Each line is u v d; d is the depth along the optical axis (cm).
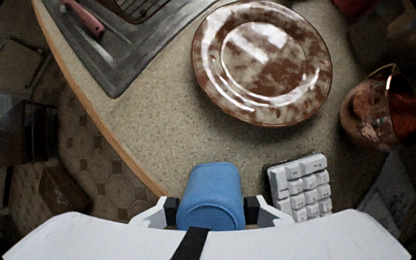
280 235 6.2
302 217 15.1
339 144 17.9
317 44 17.4
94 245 5.1
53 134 123.4
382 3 15.3
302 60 18.5
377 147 11.4
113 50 22.6
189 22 21.0
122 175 115.2
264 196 18.6
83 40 23.1
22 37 84.0
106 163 117.3
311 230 6.0
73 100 125.8
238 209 9.5
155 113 20.6
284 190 15.9
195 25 21.0
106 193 115.7
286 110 17.4
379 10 17.2
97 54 22.3
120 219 113.1
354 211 6.4
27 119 115.7
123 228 6.7
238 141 19.4
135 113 20.9
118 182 115.2
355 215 6.0
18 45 82.8
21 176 132.6
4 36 63.1
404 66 16.7
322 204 15.1
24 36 85.6
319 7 19.4
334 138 18.1
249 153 19.2
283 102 17.8
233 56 19.4
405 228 14.0
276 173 16.0
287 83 18.5
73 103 125.6
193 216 9.5
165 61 21.0
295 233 6.1
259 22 19.4
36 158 110.0
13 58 85.1
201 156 19.7
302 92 17.6
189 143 19.9
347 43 18.6
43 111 112.1
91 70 21.9
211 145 19.7
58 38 24.7
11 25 63.8
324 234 5.5
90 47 22.6
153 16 22.4
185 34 21.1
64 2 22.0
